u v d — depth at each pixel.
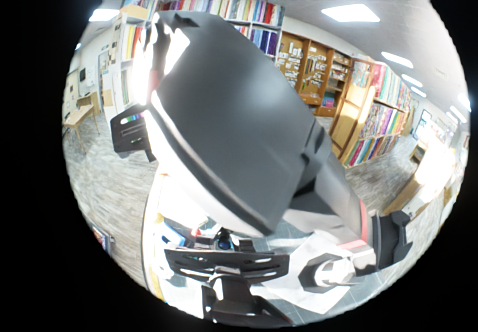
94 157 0.841
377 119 1.775
